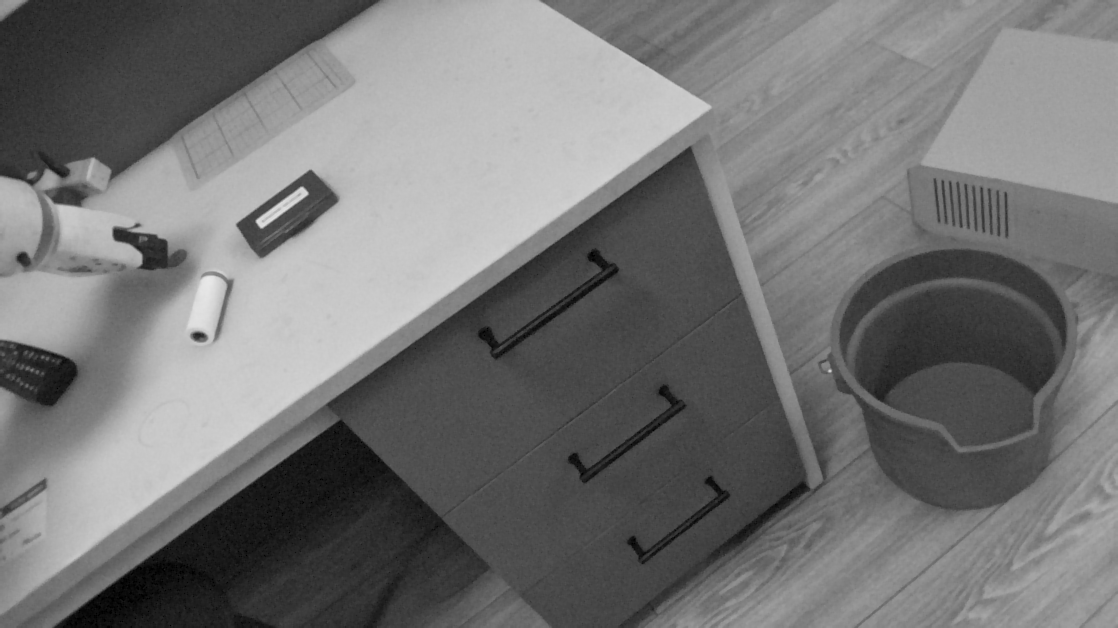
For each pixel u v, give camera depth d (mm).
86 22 1051
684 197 859
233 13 1135
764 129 1905
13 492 806
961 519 1219
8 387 887
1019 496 1209
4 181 721
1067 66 1475
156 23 1094
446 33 1081
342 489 1672
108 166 1156
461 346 820
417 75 1038
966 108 1498
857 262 1578
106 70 1093
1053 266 1425
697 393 1037
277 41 1182
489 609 1395
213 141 1117
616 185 792
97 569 771
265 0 1146
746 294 998
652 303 917
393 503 1605
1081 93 1425
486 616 1389
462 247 797
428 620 1422
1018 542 1170
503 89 948
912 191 1514
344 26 1205
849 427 1374
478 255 781
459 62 1022
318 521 1642
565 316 865
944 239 1542
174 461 749
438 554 1498
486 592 1417
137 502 733
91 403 850
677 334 963
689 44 2219
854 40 1991
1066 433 1240
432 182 882
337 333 781
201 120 1172
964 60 1818
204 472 737
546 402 917
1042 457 1187
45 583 714
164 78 1135
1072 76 1456
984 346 1314
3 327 1021
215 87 1173
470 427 882
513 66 972
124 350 888
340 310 801
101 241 800
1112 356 1287
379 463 1680
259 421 743
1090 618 1070
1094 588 1092
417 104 994
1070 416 1254
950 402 1333
